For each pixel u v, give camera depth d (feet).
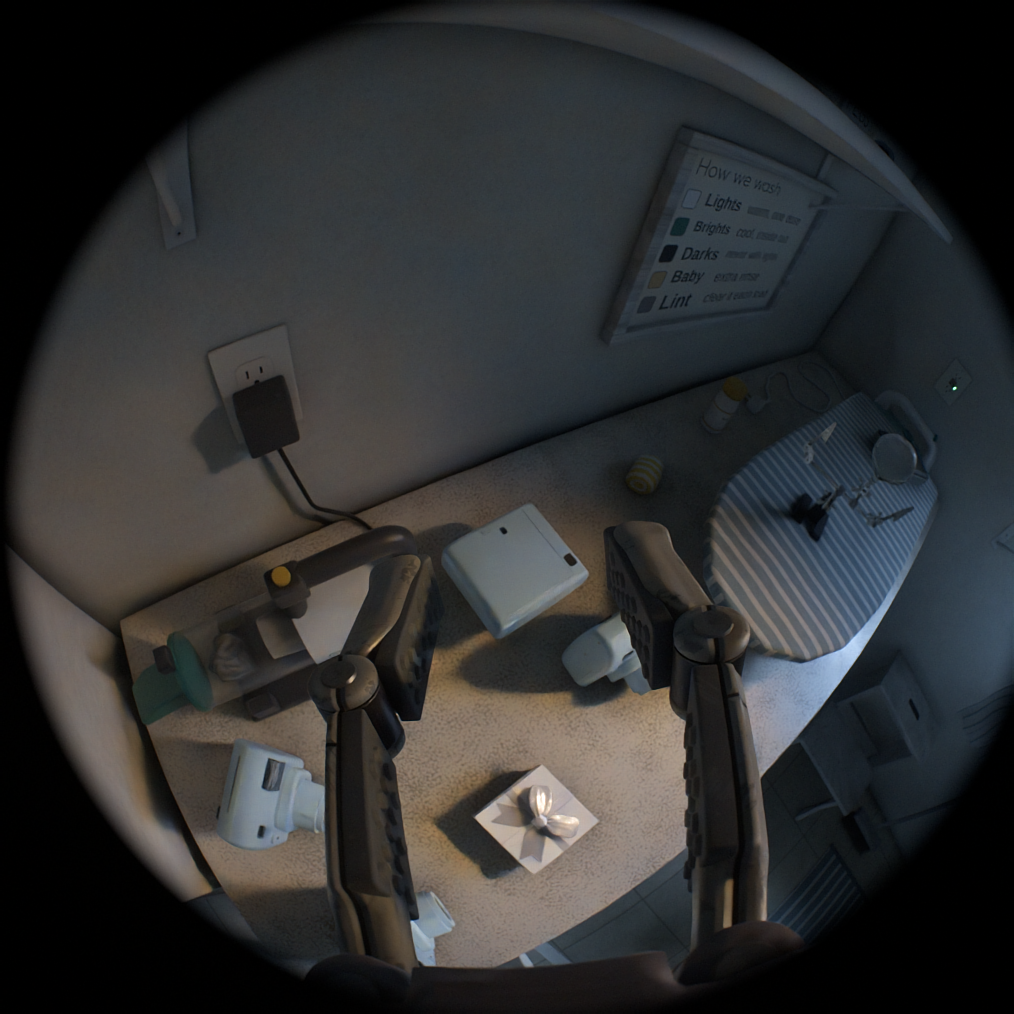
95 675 1.087
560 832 1.258
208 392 1.064
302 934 0.944
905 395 3.002
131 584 1.361
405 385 1.545
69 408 0.734
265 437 1.185
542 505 2.098
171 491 1.219
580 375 2.090
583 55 0.750
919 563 3.333
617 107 0.952
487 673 1.666
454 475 2.094
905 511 1.456
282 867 1.091
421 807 1.353
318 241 0.927
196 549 1.498
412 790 1.381
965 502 2.719
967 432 2.527
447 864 1.251
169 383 0.947
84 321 0.621
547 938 1.127
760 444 2.646
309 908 1.023
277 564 1.707
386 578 0.306
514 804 1.314
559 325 1.722
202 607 1.531
